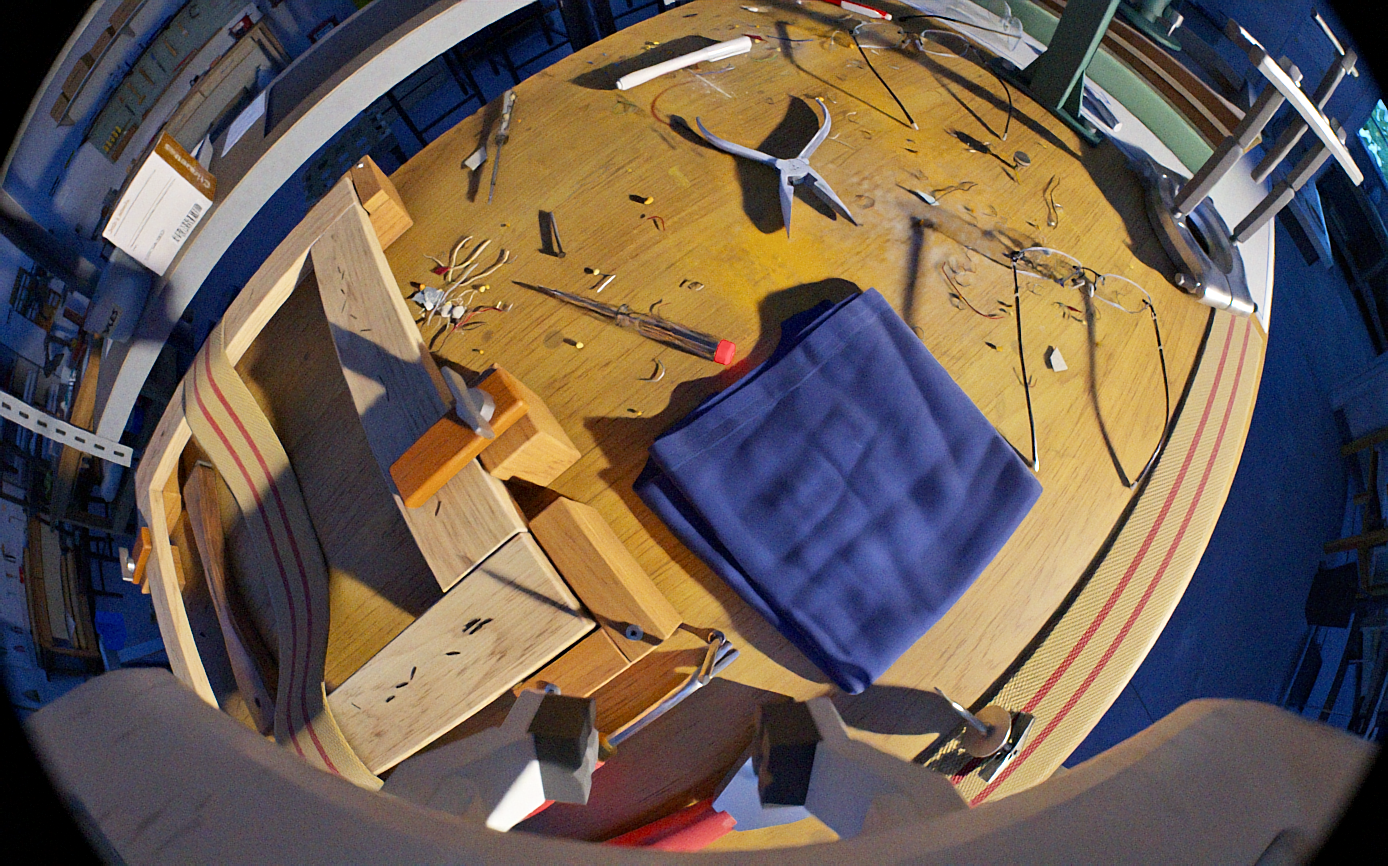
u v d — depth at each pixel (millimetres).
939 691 189
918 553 235
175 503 277
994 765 195
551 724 69
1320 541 746
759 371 273
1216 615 835
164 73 1001
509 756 60
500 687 182
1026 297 277
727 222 308
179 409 254
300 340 322
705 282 296
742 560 236
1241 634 781
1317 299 1054
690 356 283
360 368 235
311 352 316
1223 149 164
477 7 301
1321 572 667
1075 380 258
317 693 182
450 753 54
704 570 249
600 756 206
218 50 1365
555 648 186
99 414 218
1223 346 249
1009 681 212
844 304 274
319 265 266
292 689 195
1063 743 193
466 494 208
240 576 266
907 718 215
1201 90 217
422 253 328
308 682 192
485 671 185
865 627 222
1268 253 271
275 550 268
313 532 270
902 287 285
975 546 229
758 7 398
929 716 214
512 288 308
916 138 322
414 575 259
